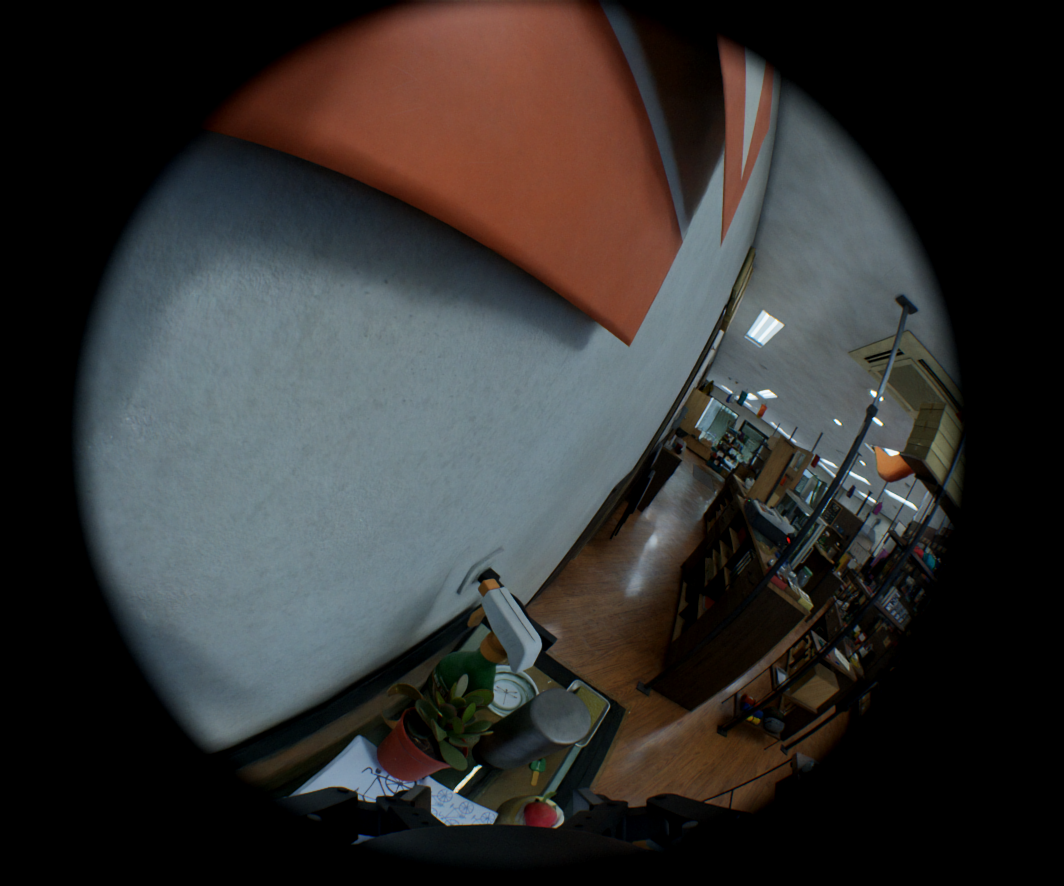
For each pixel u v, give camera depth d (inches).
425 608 14.51
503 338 7.53
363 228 3.48
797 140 20.82
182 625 3.37
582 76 2.64
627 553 114.13
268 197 2.23
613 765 38.23
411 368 5.83
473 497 11.38
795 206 34.86
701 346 56.55
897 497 125.51
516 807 8.38
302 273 3.21
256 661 5.80
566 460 18.64
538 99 2.61
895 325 35.14
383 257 4.02
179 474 2.86
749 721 47.16
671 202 7.17
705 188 8.46
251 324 3.00
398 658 16.43
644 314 10.42
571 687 17.99
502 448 10.97
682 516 178.46
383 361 5.20
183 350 2.34
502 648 11.66
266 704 7.02
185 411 2.67
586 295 6.72
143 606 2.48
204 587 3.76
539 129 3.00
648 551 122.40
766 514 75.53
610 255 6.46
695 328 34.94
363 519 7.07
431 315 5.45
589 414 17.03
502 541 18.01
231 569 4.27
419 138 2.18
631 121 3.94
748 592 53.39
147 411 2.15
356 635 10.10
